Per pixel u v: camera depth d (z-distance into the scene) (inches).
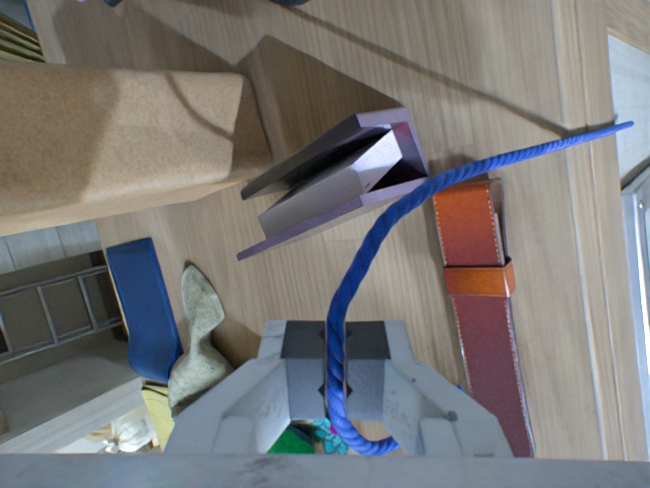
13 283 109.77
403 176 10.16
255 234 15.05
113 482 2.18
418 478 2.18
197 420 2.93
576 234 8.37
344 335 3.95
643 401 12.88
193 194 15.19
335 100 11.31
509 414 9.58
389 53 9.96
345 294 3.91
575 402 9.21
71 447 117.79
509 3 8.12
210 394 3.17
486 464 2.27
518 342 9.69
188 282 18.04
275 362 3.53
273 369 3.44
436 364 11.34
